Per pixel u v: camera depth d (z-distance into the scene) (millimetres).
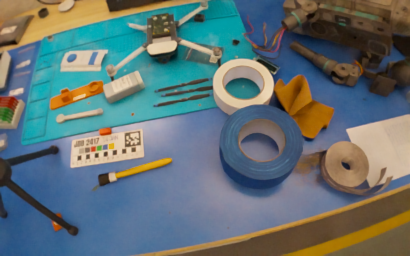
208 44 646
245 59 565
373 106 560
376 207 1186
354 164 474
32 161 508
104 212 460
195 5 723
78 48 657
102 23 701
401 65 549
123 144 523
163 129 540
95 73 612
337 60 625
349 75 560
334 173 462
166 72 606
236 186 483
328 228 1153
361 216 1170
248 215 458
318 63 593
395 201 1194
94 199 472
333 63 574
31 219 449
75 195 475
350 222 1160
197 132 536
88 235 439
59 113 560
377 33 482
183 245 434
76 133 535
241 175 447
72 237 436
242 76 587
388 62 585
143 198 474
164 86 588
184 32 669
